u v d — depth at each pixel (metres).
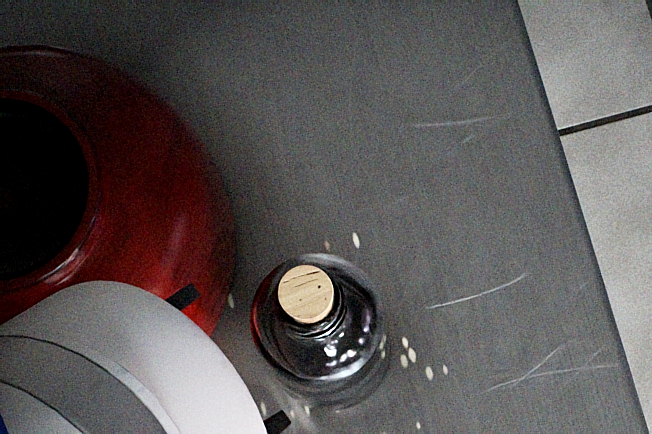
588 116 1.491
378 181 0.555
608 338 0.548
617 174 1.484
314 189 0.555
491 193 0.555
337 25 0.563
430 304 0.550
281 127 0.558
